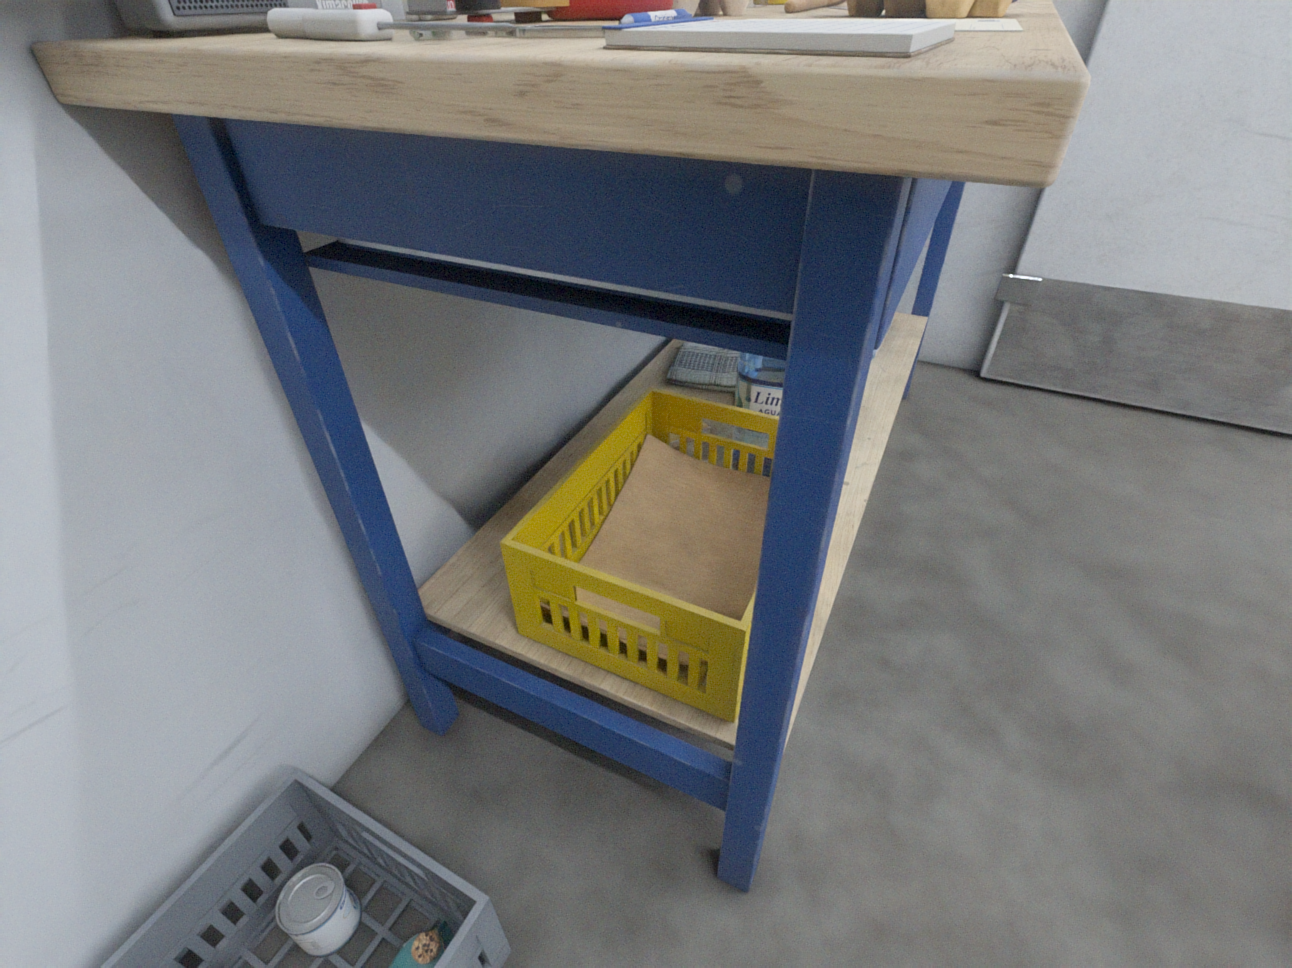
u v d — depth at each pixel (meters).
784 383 0.387
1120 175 1.457
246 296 0.579
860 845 0.863
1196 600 1.194
